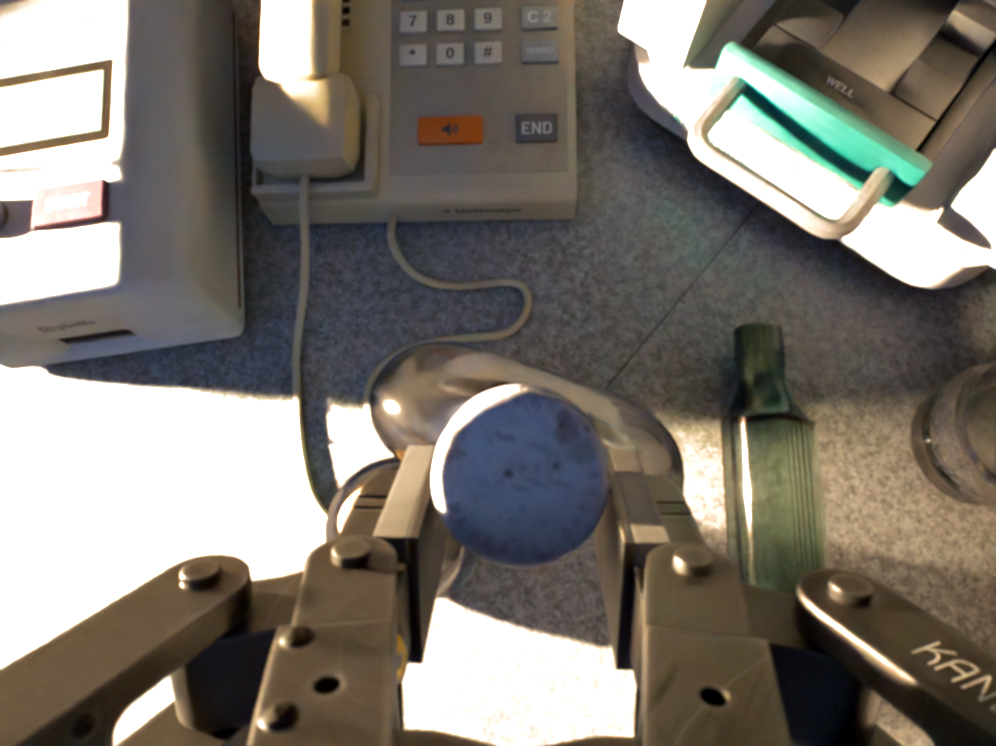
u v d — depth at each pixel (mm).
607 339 326
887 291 324
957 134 295
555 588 297
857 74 277
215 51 339
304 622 82
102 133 286
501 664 290
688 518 115
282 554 308
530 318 331
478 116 322
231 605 87
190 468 321
